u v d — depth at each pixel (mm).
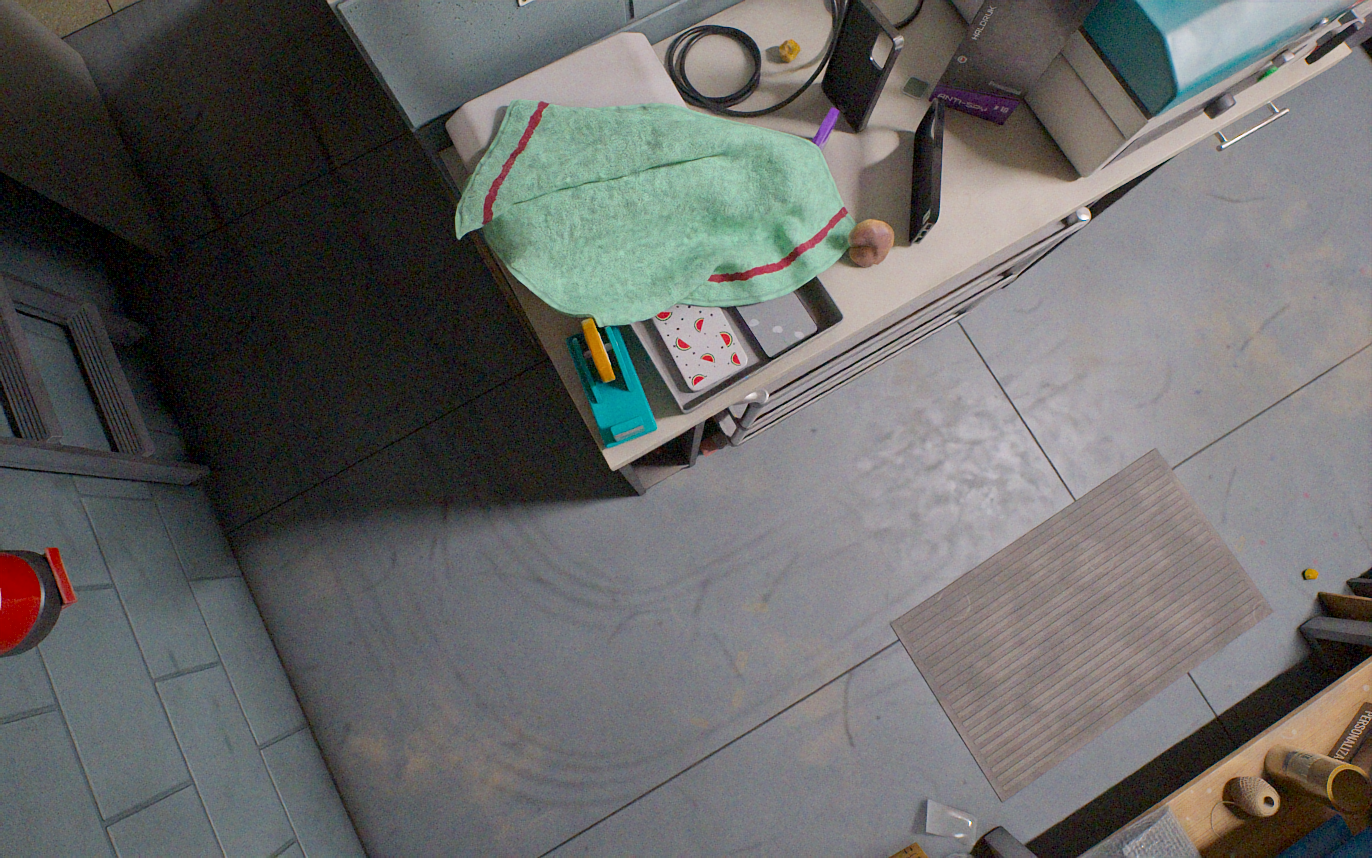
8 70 1537
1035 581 1689
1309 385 1786
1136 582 1688
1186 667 1651
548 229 734
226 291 1831
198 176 1894
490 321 1815
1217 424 1766
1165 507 1723
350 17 640
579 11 782
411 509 1724
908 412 1771
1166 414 1771
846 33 786
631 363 798
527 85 772
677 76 887
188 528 1587
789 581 1692
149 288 1832
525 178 725
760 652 1661
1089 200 862
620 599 1684
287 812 1413
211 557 1611
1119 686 1643
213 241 1858
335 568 1696
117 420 1448
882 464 1746
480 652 1660
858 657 1659
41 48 1748
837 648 1663
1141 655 1655
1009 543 1709
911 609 1680
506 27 748
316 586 1688
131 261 1847
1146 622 1670
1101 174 862
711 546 1708
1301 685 1646
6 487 1185
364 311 1820
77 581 1223
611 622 1674
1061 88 807
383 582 1690
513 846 1579
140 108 1933
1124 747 1620
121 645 1242
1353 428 1764
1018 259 1157
